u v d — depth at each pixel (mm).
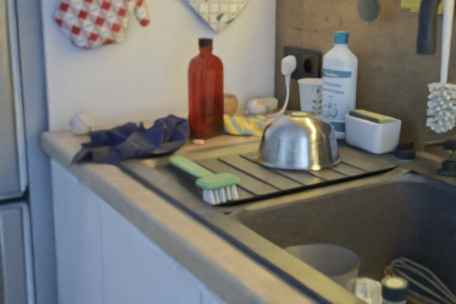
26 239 1401
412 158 1188
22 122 1353
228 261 759
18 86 1336
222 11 1523
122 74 1434
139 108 1473
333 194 1023
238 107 1640
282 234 970
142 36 1447
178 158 1134
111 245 1114
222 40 1577
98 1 1325
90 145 1222
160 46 1478
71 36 1326
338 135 1335
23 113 1353
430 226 1099
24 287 1410
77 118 1316
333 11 1466
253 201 1003
